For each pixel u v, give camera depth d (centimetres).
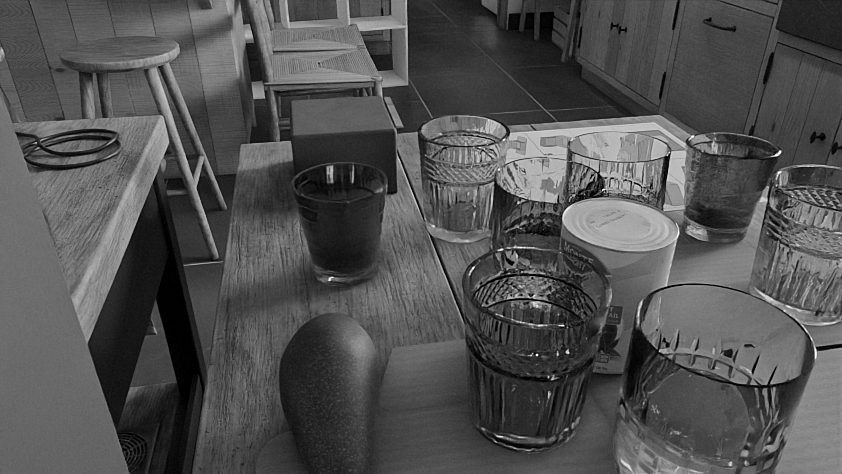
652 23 298.0
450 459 39.6
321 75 236.1
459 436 41.2
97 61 180.0
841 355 48.0
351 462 35.8
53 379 22.8
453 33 491.0
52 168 62.9
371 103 75.5
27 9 227.2
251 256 60.6
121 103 248.0
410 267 58.9
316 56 258.4
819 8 199.9
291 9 408.4
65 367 23.9
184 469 77.0
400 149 83.1
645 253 41.2
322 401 36.8
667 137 86.4
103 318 54.6
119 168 63.1
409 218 67.0
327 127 68.7
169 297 83.5
